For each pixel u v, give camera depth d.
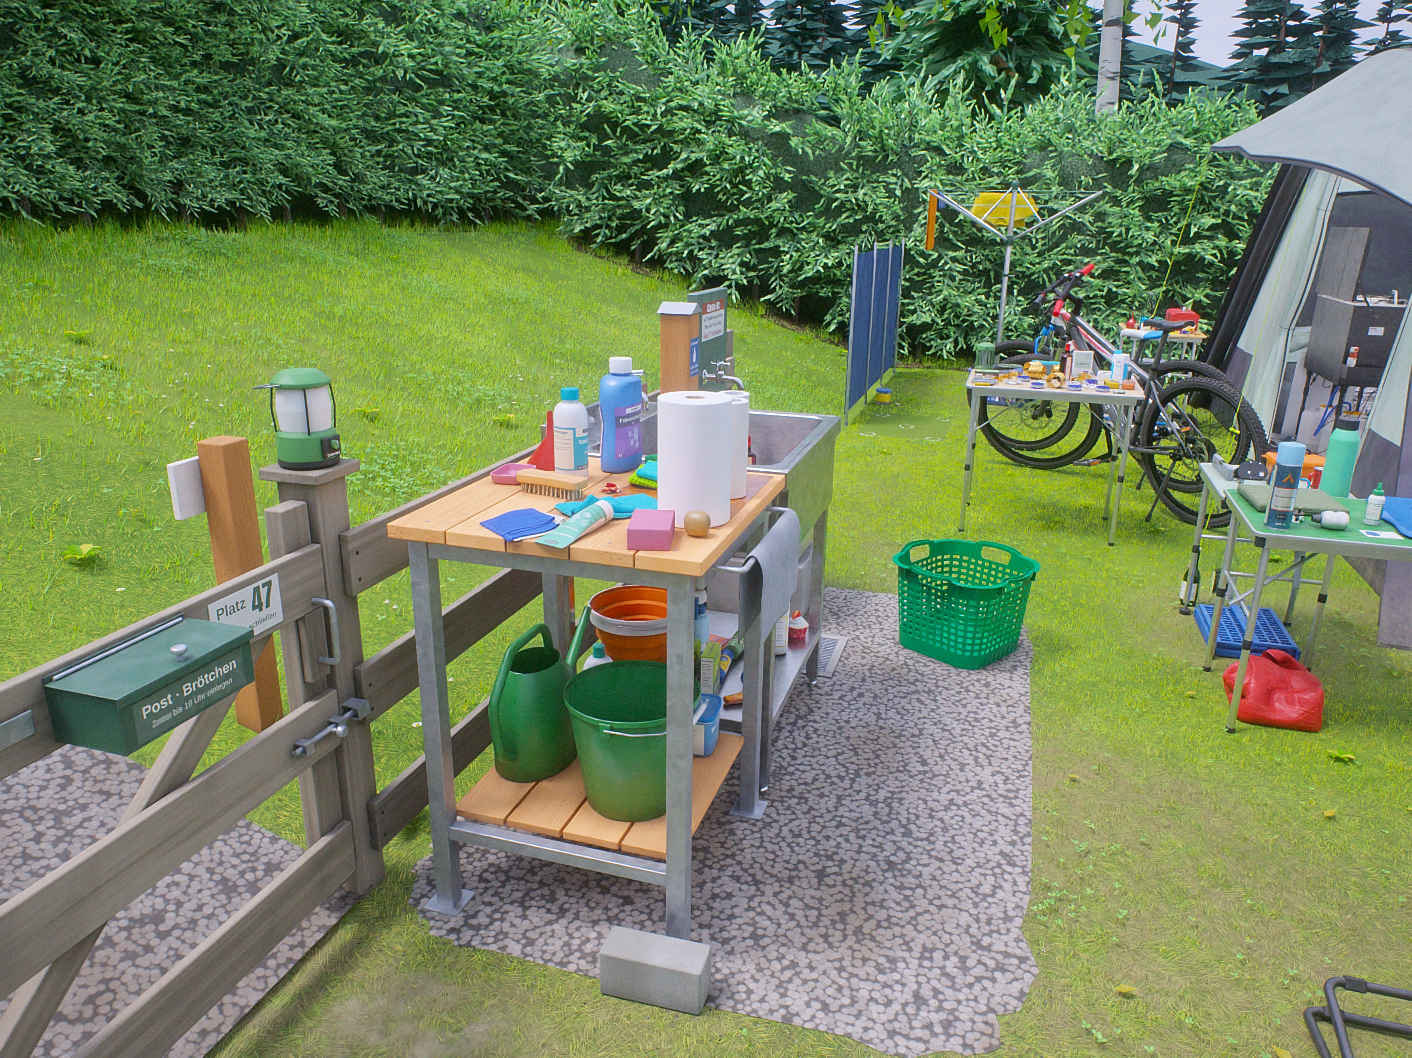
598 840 1.988
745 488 2.047
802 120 9.932
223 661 1.468
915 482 5.546
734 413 1.972
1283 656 3.020
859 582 4.017
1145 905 2.144
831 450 2.818
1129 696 3.096
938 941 2.031
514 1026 1.802
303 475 1.803
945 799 2.527
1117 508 4.463
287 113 8.024
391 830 2.149
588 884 2.184
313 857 1.921
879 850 2.319
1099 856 2.314
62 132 6.272
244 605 1.668
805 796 2.529
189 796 1.598
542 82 11.146
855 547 4.440
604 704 2.178
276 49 7.382
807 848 2.322
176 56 6.776
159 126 6.710
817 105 9.925
